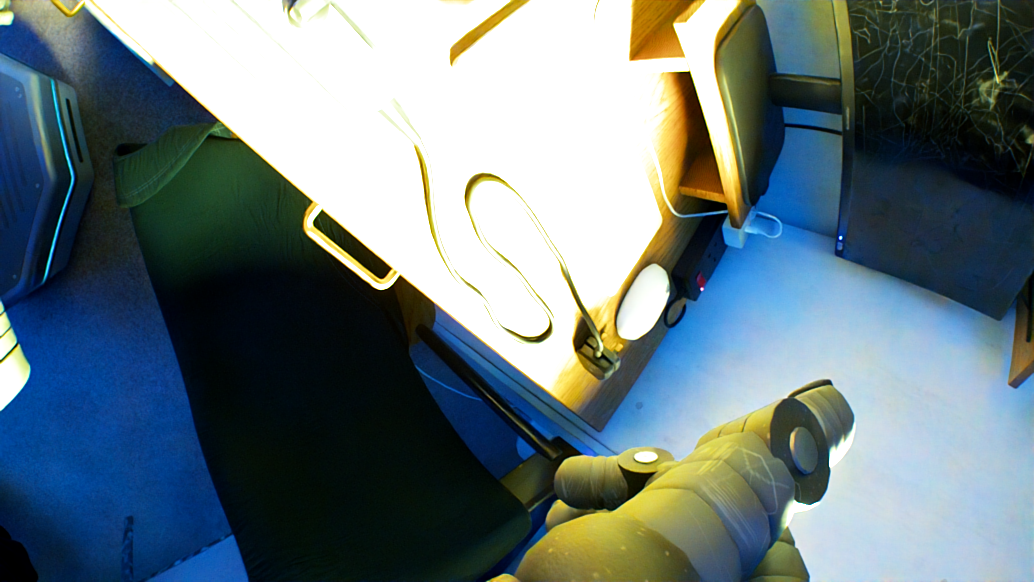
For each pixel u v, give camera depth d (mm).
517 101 275
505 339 373
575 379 469
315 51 167
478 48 239
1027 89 88
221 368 416
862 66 227
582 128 322
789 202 618
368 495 380
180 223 348
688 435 572
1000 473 230
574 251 389
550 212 351
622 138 359
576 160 333
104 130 486
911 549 285
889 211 323
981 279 251
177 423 795
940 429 328
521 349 391
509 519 398
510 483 451
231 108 172
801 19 324
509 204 321
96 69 416
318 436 415
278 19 147
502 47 248
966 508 251
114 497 692
